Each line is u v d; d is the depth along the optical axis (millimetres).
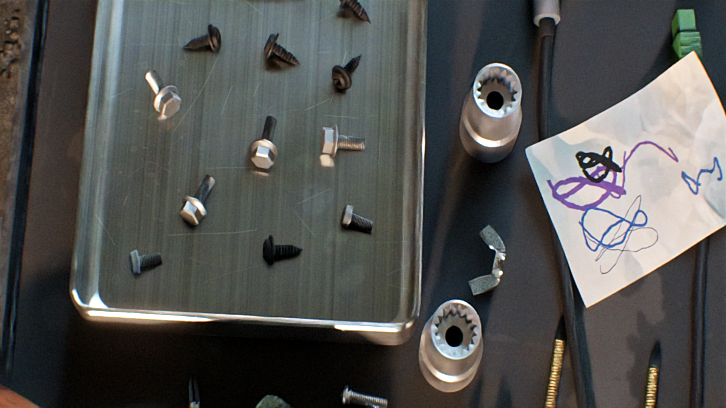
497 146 670
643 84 702
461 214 682
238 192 680
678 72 688
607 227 681
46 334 664
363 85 696
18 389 656
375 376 660
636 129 694
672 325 668
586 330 667
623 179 687
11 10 1638
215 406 655
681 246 676
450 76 702
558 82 702
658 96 695
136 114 690
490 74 659
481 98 662
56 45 704
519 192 686
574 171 687
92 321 648
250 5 707
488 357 663
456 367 627
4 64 1619
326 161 685
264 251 668
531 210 683
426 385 659
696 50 688
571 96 700
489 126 657
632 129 695
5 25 1632
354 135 688
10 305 665
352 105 693
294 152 686
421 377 660
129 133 687
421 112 664
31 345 662
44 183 684
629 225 681
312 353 663
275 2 707
